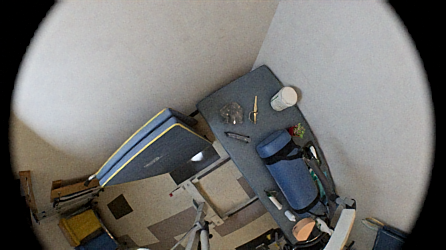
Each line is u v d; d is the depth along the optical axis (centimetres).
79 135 33.2
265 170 73.6
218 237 122.9
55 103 13.8
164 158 69.3
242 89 76.3
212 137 129.6
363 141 37.0
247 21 41.9
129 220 122.7
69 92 17.4
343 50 26.1
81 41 10.7
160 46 33.2
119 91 37.4
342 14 14.7
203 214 92.8
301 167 57.6
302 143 74.5
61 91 14.1
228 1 27.2
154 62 38.3
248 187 126.8
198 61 55.0
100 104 33.8
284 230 70.9
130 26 19.0
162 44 33.0
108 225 120.6
